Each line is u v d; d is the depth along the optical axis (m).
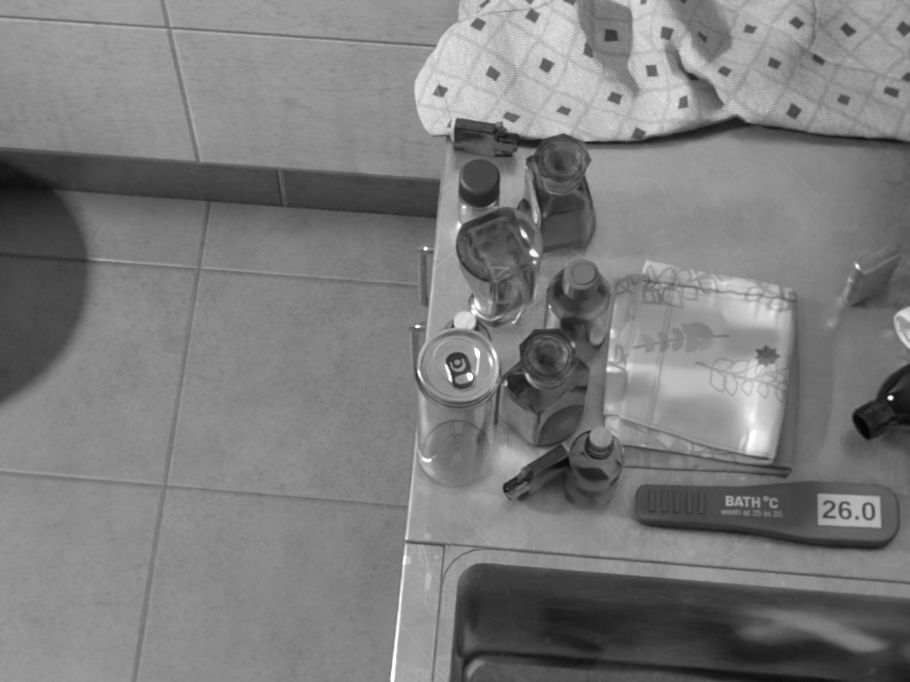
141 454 2.396
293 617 2.305
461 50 1.574
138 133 2.397
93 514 2.365
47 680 2.280
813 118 1.532
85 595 2.322
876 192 1.526
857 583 1.394
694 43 1.538
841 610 1.423
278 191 2.498
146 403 2.424
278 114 2.324
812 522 1.400
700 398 1.438
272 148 2.399
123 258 2.509
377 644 2.289
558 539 1.413
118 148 2.436
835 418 1.447
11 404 2.428
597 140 1.542
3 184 2.553
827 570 1.398
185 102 2.319
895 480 1.426
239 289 2.487
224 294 2.485
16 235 2.527
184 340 2.459
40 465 2.393
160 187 2.519
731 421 1.431
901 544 1.405
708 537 1.411
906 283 1.492
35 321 2.475
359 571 2.327
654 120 1.545
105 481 2.382
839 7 1.581
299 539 2.346
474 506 1.425
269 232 2.520
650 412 1.438
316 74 2.235
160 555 2.341
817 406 1.451
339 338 2.455
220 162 2.444
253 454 2.393
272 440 2.400
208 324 2.468
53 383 2.438
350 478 2.377
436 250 1.513
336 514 2.358
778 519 1.401
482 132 1.516
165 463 2.390
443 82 1.575
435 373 1.300
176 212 2.536
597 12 1.581
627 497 1.425
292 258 2.504
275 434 2.403
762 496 1.409
